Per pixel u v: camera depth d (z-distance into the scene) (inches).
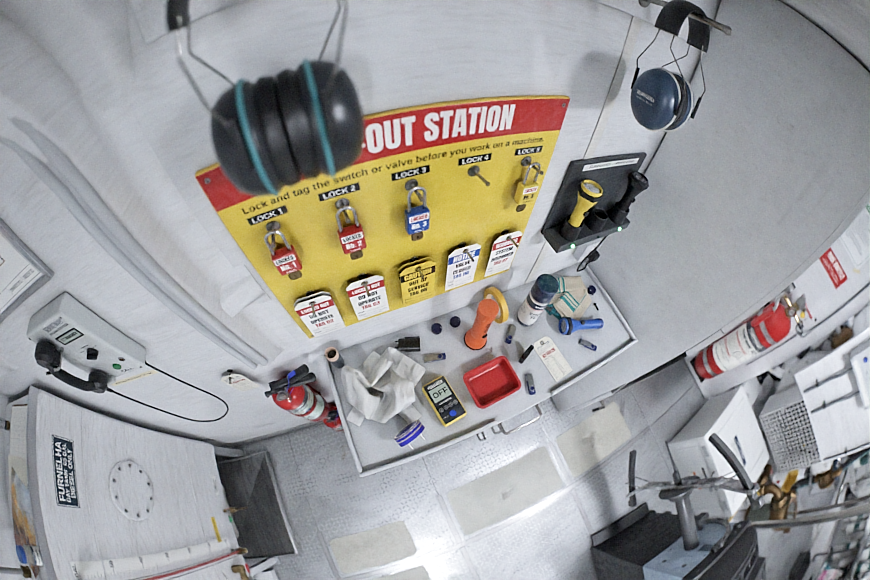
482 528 48.69
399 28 9.88
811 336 25.58
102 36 3.94
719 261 20.32
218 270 16.78
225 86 9.00
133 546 15.36
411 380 28.68
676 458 50.67
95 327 13.22
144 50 5.78
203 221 13.70
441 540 47.58
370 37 9.85
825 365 18.88
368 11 8.81
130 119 7.49
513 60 12.71
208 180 11.60
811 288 25.21
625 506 47.73
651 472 51.14
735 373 48.20
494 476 54.75
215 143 6.64
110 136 7.28
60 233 8.43
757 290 16.39
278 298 21.06
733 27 8.75
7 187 4.27
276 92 6.97
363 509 51.07
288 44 8.80
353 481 54.28
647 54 13.47
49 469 9.94
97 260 11.21
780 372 45.13
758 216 14.75
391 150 14.86
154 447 29.27
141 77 6.55
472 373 31.13
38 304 9.62
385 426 29.01
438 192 18.73
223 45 7.56
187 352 22.20
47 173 4.73
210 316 16.20
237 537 42.74
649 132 21.06
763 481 32.27
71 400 18.61
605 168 22.82
